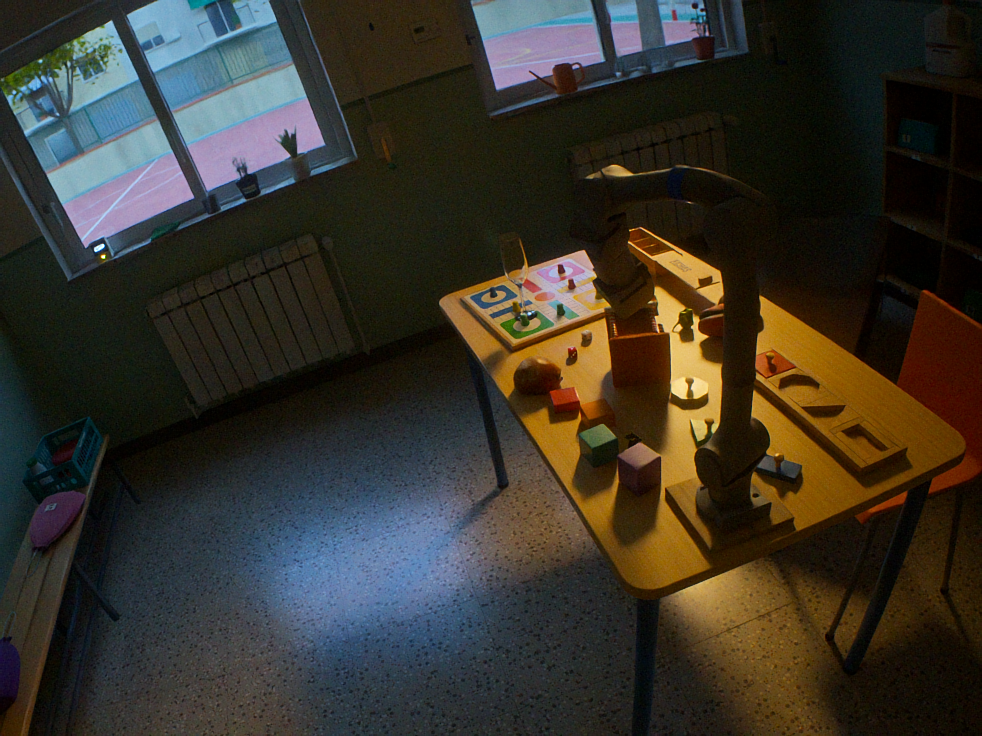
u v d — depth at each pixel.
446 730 1.549
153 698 1.989
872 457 0.805
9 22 2.077
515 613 1.743
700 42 2.216
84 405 3.153
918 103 1.614
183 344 2.961
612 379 1.206
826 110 2.264
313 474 2.611
